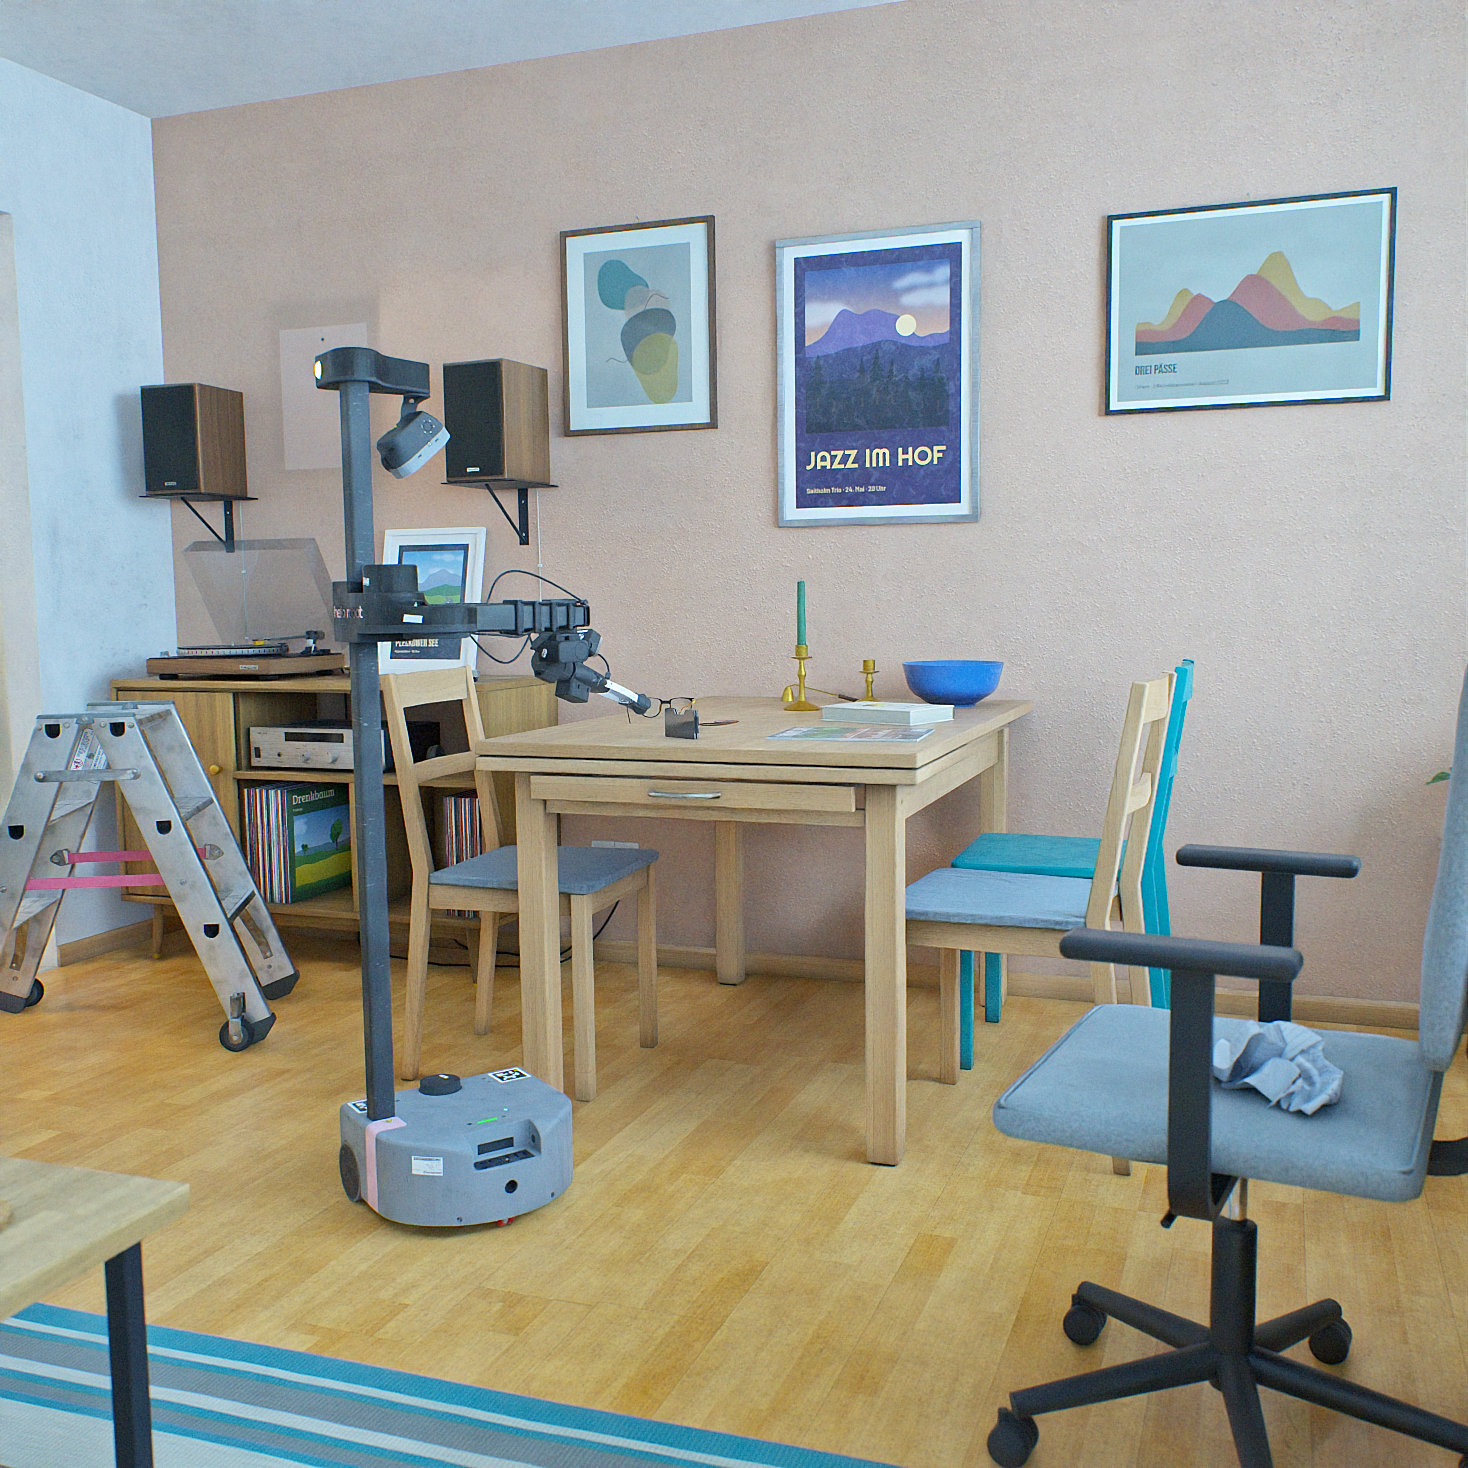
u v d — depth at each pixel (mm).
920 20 3548
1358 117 3237
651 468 3909
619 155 3853
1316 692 3384
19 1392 1881
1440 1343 1976
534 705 3930
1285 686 3406
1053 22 3441
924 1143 2714
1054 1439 1763
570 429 3967
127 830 4135
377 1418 1813
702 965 3987
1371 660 3336
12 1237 1300
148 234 4364
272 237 4253
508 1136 2400
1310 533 3355
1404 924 3367
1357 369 3276
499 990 3804
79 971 4052
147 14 3585
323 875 4131
